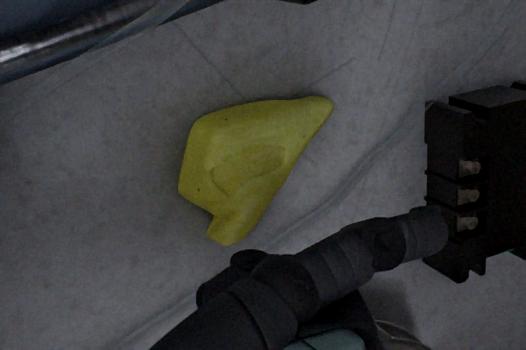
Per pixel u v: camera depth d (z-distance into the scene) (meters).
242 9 0.339
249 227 0.347
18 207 0.315
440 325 0.472
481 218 0.418
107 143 0.326
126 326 0.359
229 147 0.321
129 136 0.330
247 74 0.350
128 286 0.353
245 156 0.325
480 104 0.396
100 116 0.321
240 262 0.239
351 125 0.390
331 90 0.377
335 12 0.364
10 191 0.312
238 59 0.345
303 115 0.341
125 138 0.329
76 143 0.319
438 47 0.403
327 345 0.189
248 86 0.352
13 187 0.312
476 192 0.408
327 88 0.375
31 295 0.330
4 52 0.243
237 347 0.179
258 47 0.349
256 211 0.341
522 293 0.503
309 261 0.203
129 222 0.343
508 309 0.501
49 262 0.330
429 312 0.464
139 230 0.347
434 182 0.421
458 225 0.415
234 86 0.349
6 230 0.316
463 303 0.477
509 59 0.432
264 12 0.345
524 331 0.516
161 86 0.330
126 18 0.259
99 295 0.347
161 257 0.357
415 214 0.224
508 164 0.409
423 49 0.398
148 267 0.355
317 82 0.371
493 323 0.497
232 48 0.342
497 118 0.394
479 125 0.390
